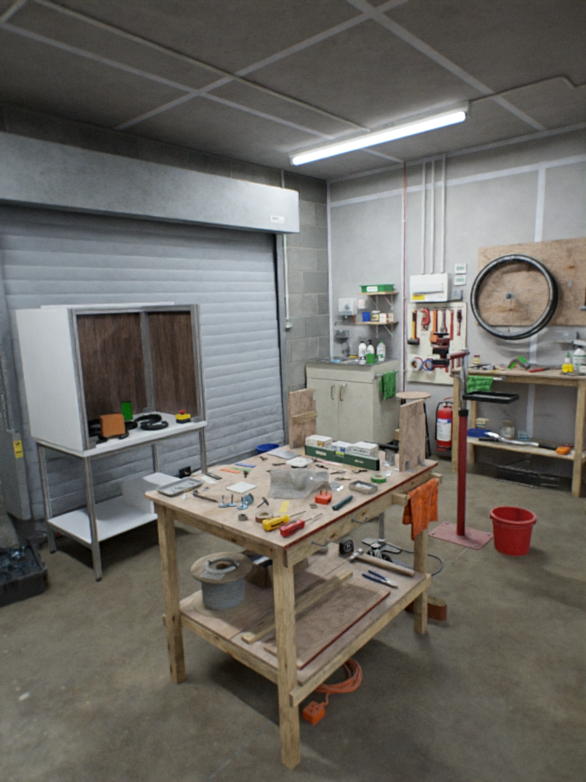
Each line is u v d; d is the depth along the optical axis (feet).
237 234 14.989
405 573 7.583
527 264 14.018
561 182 13.256
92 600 9.069
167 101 10.518
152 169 11.745
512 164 13.938
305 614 6.751
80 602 9.023
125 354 11.840
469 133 13.314
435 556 10.107
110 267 12.159
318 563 8.040
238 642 6.247
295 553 5.280
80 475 11.902
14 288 10.647
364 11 7.502
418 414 7.252
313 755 5.839
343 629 6.324
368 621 6.561
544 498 12.832
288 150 14.186
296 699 5.511
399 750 5.866
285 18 7.611
